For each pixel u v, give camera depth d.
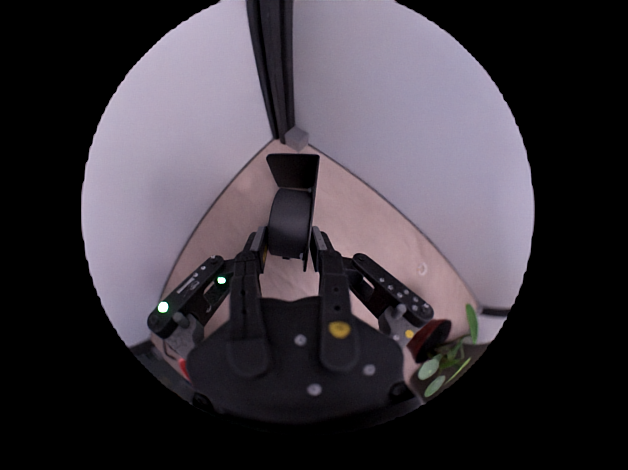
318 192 0.202
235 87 0.097
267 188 0.199
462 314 0.155
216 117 0.107
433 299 0.170
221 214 0.187
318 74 0.099
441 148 0.082
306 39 0.065
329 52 0.071
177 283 0.156
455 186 0.095
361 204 0.202
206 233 0.179
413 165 0.122
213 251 0.174
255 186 0.199
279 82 0.108
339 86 0.101
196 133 0.099
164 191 0.100
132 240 0.074
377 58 0.057
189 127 0.088
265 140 0.208
